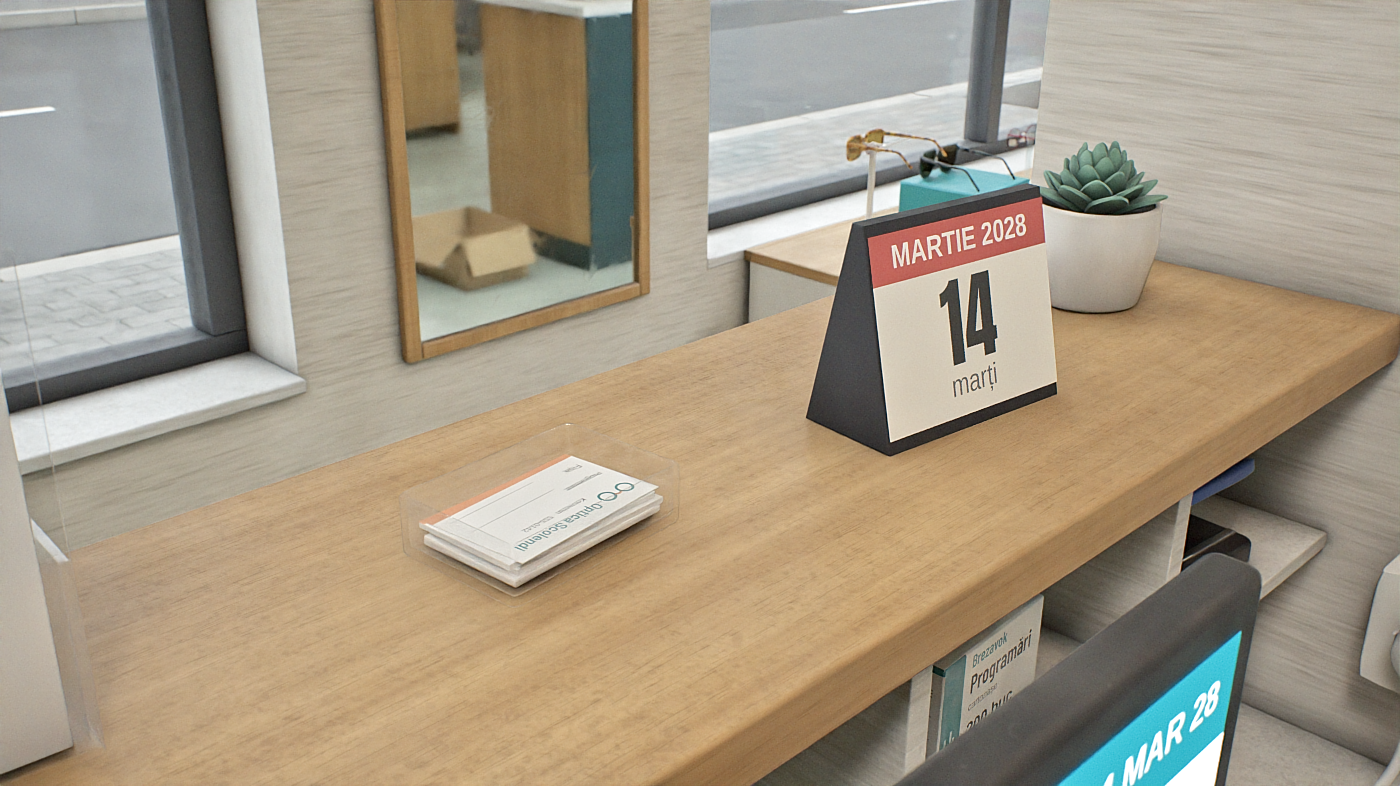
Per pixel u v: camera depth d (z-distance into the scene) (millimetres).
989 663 712
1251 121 907
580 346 2379
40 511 1773
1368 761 961
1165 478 664
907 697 584
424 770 438
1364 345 824
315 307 1979
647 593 541
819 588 546
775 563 564
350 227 1984
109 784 431
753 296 2633
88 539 1830
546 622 520
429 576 551
